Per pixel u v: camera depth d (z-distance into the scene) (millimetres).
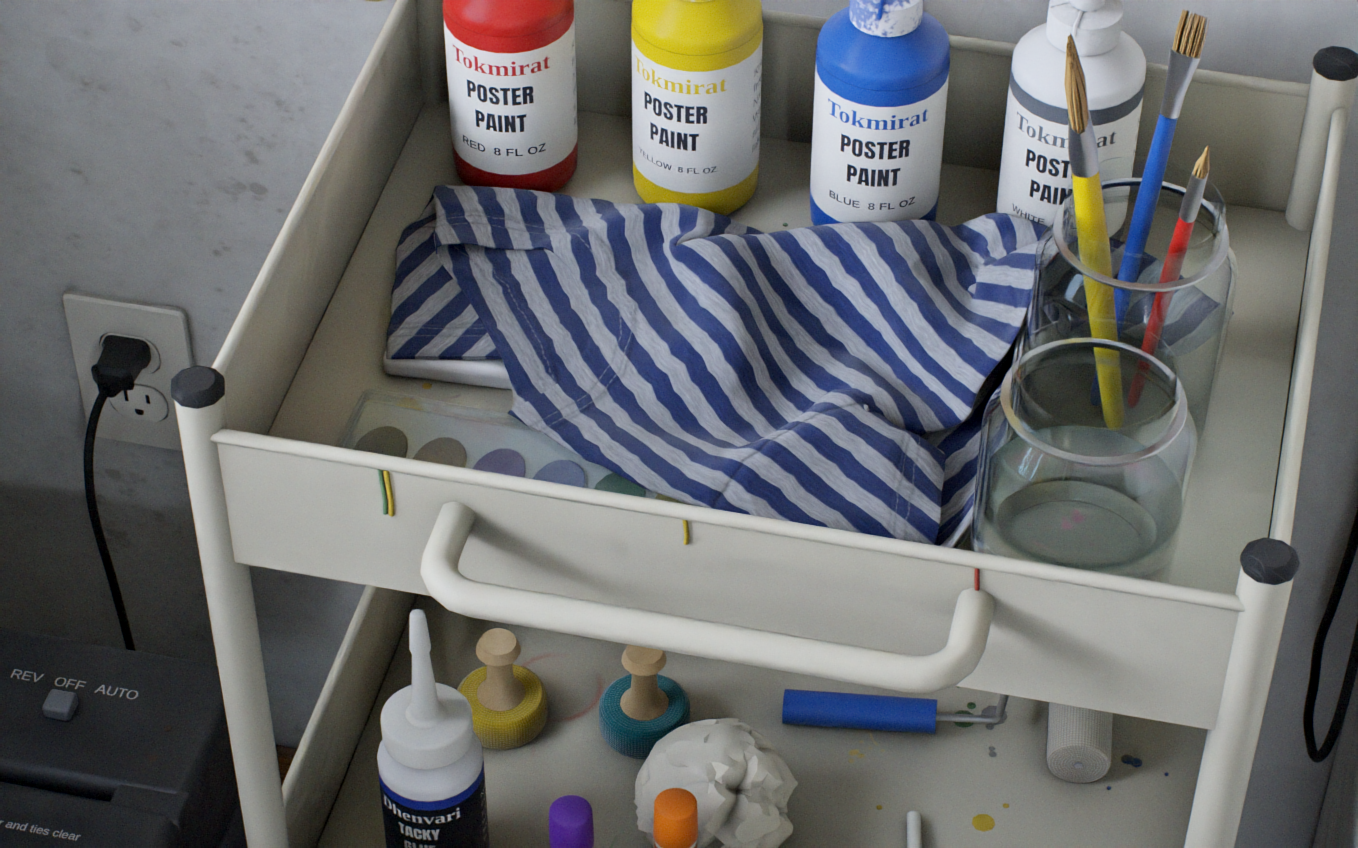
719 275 1308
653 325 1310
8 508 1840
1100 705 1184
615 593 1202
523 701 1525
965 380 1275
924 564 1150
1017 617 1159
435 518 1194
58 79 1579
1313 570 1627
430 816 1413
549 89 1350
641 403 1285
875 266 1317
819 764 1522
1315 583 1634
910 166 1330
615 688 1531
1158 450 1131
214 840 1566
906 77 1293
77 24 1549
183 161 1600
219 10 1521
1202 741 1533
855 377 1298
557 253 1337
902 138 1316
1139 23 1401
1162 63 1414
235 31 1528
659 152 1358
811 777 1516
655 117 1346
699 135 1345
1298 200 1373
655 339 1303
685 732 1457
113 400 1739
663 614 1145
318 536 1218
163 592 1864
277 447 1184
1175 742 1533
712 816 1433
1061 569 1137
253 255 1638
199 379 1177
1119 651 1160
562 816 1397
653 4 1318
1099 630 1154
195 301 1674
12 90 1592
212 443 1191
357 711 1521
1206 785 1203
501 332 1311
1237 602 1126
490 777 1516
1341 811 1579
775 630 1196
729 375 1288
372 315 1342
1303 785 1753
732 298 1303
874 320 1319
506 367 1296
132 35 1546
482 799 1432
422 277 1338
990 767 1521
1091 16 1275
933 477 1249
